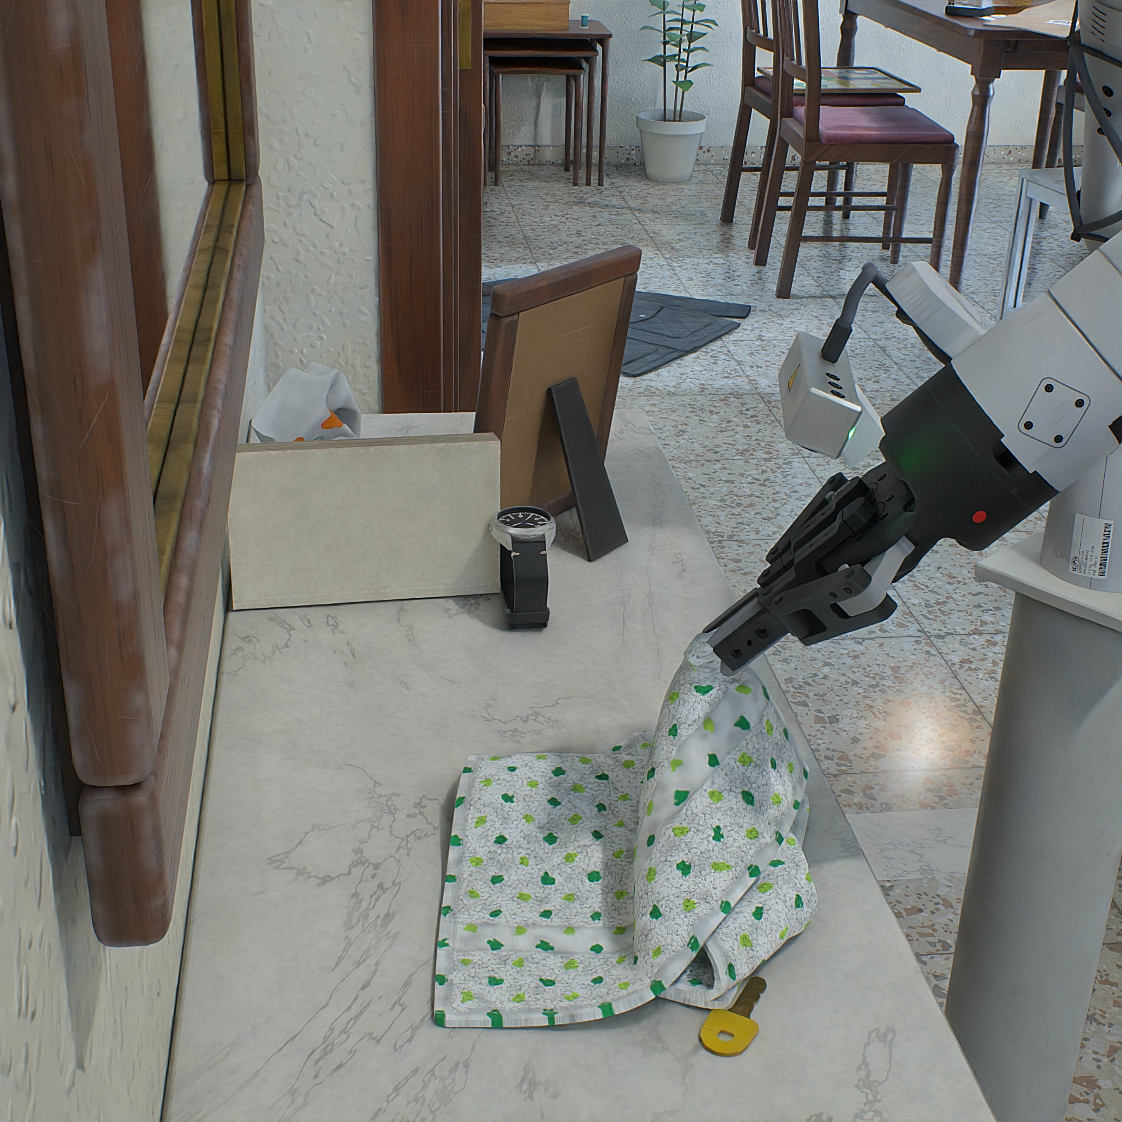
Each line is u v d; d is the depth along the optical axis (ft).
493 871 2.583
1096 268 2.187
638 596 3.519
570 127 19.099
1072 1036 4.605
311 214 5.343
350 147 5.264
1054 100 17.698
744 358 13.199
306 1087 2.178
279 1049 2.241
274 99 5.167
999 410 2.203
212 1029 2.273
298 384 3.950
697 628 3.393
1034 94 20.061
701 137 18.867
